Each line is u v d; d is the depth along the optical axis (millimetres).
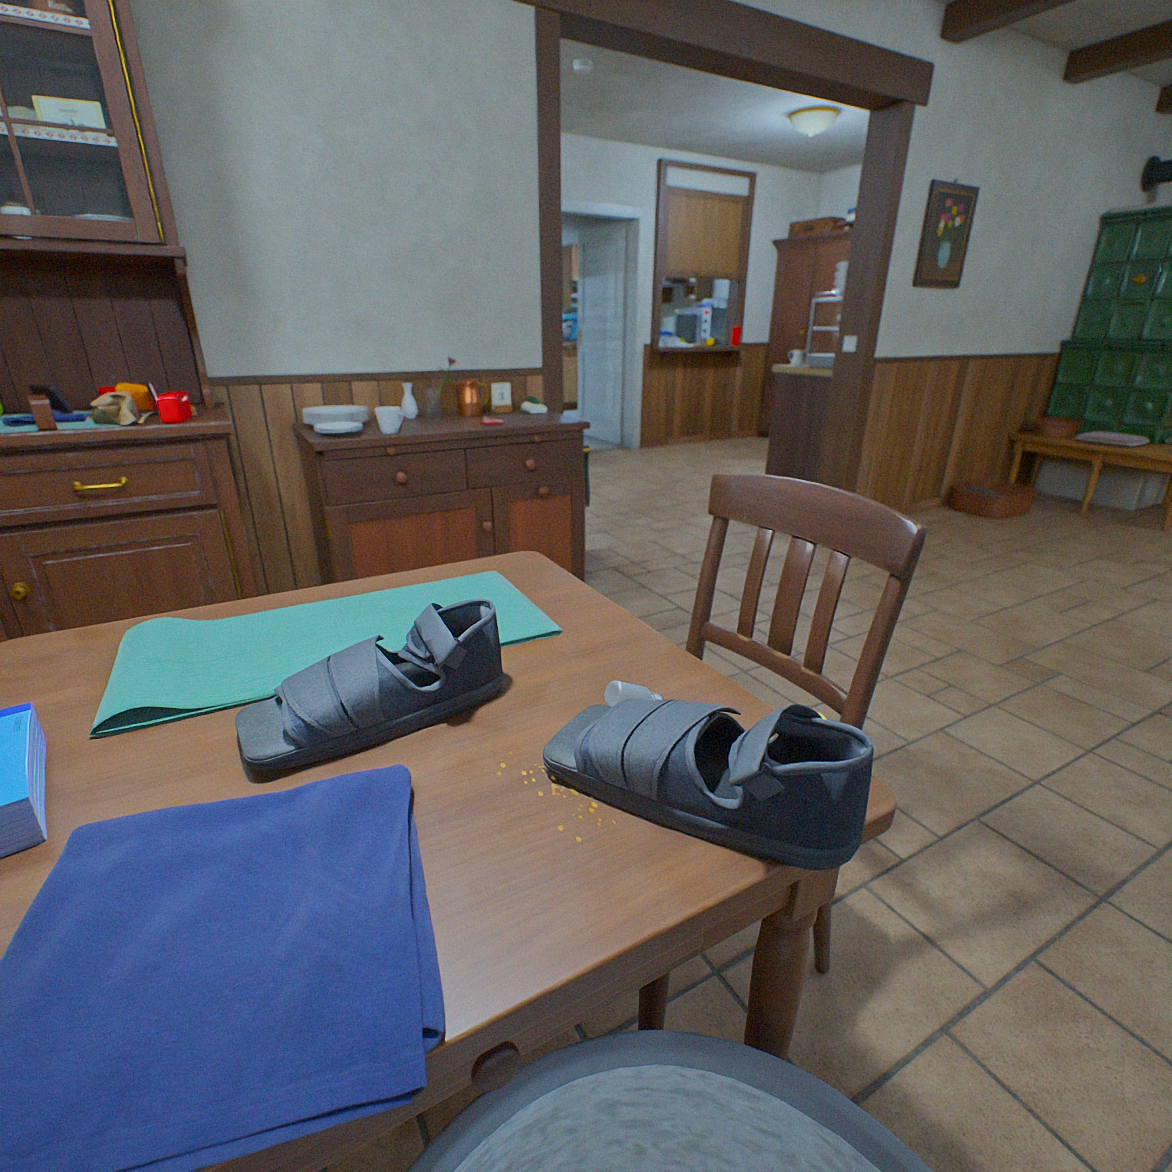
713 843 526
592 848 521
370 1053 367
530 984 413
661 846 523
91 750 637
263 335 2113
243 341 2091
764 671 2279
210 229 1955
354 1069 359
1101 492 4413
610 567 3250
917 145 3219
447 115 2164
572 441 2309
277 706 660
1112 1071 1059
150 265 1893
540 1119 690
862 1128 566
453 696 687
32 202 1498
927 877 1430
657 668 794
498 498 2240
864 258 3401
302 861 493
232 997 398
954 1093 1027
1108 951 1262
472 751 638
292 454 2270
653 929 451
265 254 2043
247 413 2160
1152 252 4013
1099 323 4316
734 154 5681
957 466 4307
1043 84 3516
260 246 2030
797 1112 650
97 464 1600
